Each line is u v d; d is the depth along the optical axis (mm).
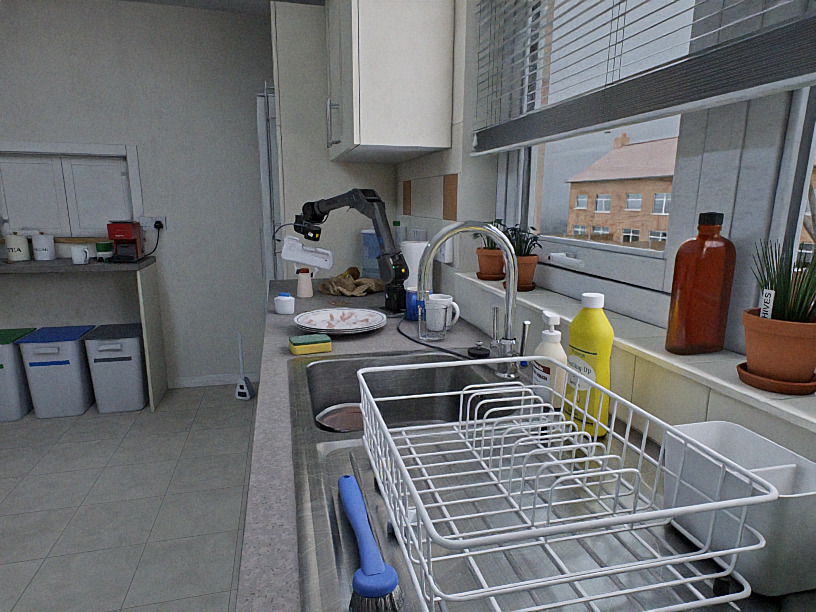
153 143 3242
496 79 1580
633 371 860
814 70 594
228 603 1680
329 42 2215
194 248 3425
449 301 1477
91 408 3221
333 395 1223
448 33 1615
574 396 765
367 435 730
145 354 3083
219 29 3199
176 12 3128
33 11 2968
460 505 649
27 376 2998
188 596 1709
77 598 1704
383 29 1567
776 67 628
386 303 1721
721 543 530
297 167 2368
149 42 3127
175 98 3220
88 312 3355
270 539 576
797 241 771
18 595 1719
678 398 764
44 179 3209
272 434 832
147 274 3150
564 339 1064
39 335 3063
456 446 803
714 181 832
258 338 3648
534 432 796
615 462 746
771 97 733
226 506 2202
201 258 3448
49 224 3265
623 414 890
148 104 3192
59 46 3029
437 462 754
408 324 1571
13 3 2940
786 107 718
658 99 805
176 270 3427
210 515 2140
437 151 1842
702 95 732
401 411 1269
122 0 3049
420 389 1274
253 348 3654
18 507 2199
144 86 3168
